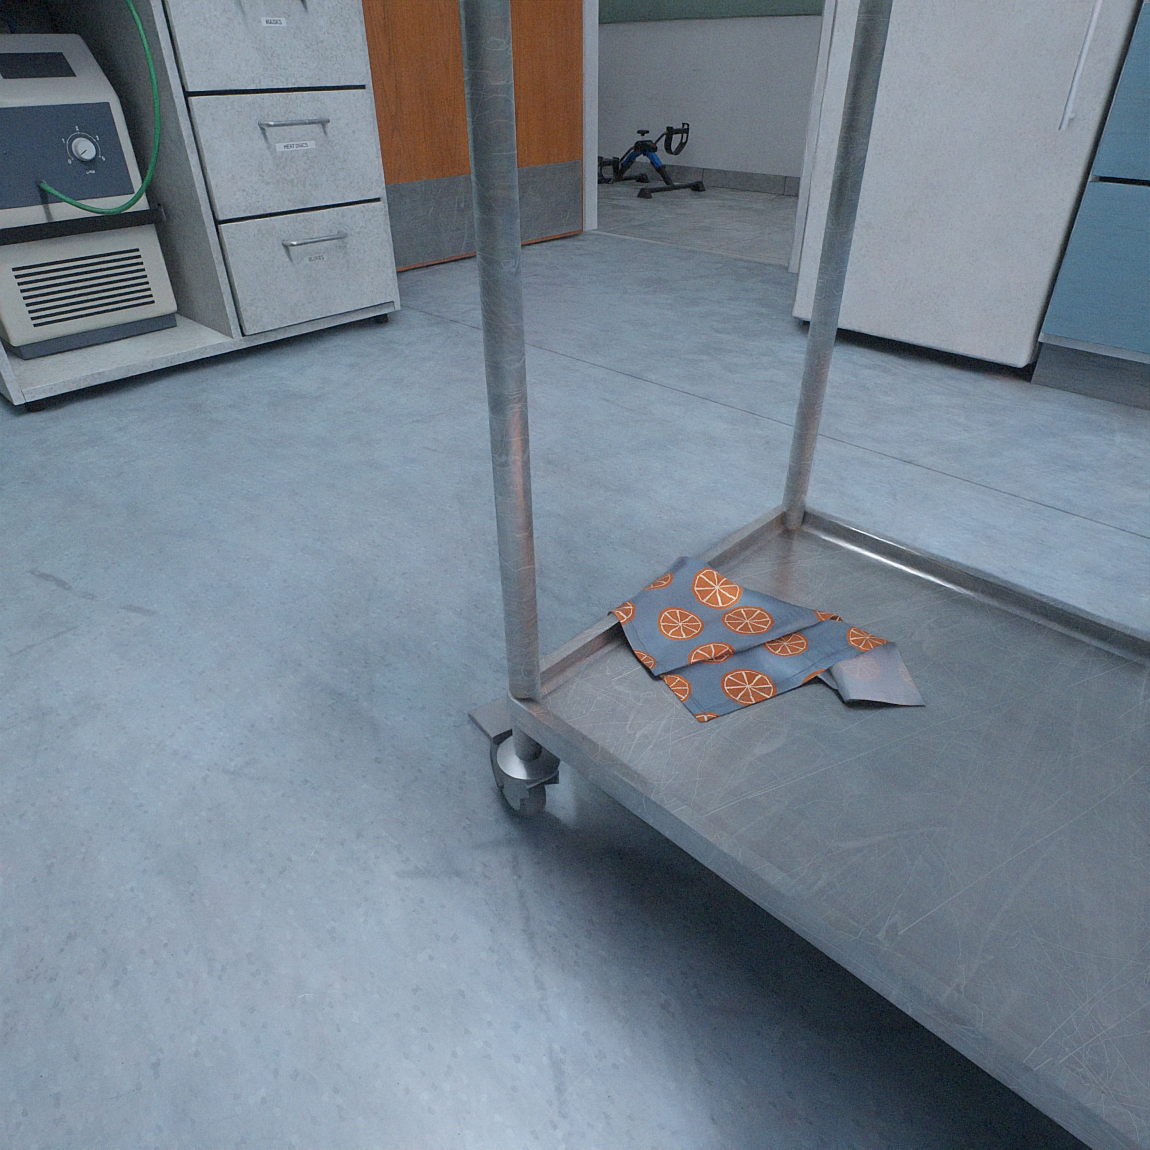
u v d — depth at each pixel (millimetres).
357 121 1723
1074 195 1398
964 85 1444
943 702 619
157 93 1449
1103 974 434
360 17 1660
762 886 470
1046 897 474
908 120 1534
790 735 590
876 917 465
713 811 531
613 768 538
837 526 820
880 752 575
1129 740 582
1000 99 1414
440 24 2256
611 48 4169
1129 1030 408
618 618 681
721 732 593
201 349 1691
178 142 1534
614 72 4216
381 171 1830
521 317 444
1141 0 1250
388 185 2329
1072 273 1436
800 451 796
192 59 1453
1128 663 656
